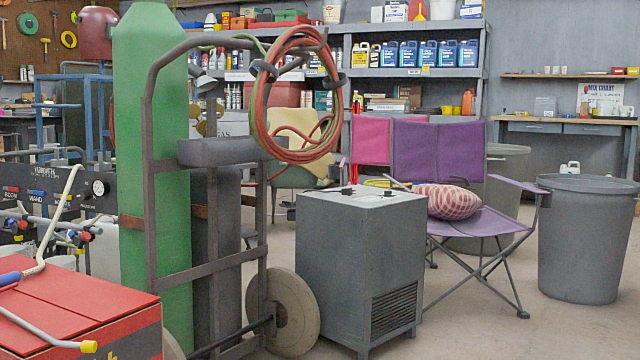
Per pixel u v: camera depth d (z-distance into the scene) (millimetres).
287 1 6379
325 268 2013
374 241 1887
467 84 5591
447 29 5536
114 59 1530
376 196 2070
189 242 1684
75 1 6824
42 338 961
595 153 5140
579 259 2532
